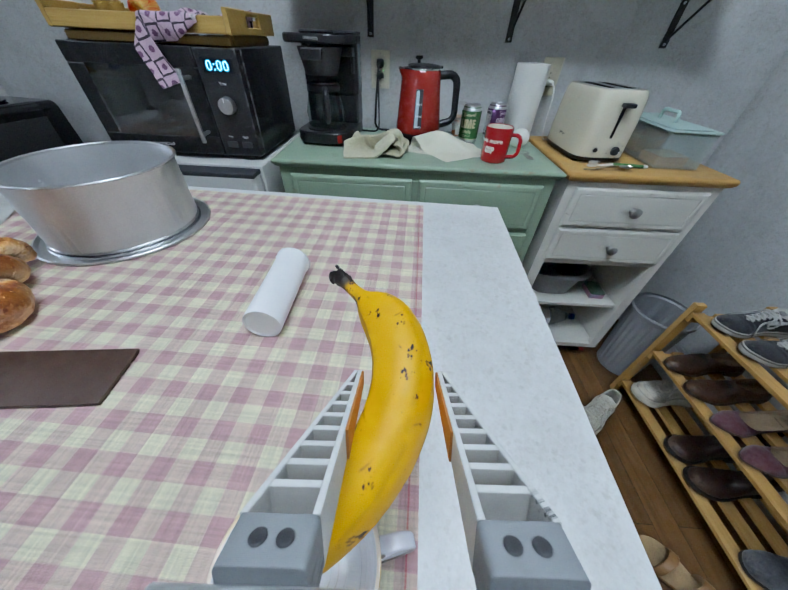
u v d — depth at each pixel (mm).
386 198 925
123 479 253
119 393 313
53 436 278
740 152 1109
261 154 885
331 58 843
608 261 1049
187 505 241
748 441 861
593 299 1267
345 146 945
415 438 134
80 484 250
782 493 925
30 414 293
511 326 406
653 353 1103
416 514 241
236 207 653
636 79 1061
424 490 255
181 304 417
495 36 1004
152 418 294
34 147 1087
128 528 229
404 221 628
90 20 702
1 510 235
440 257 530
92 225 457
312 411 304
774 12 934
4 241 423
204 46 740
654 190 884
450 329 398
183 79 735
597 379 1338
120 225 475
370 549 194
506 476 91
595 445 288
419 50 1039
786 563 776
